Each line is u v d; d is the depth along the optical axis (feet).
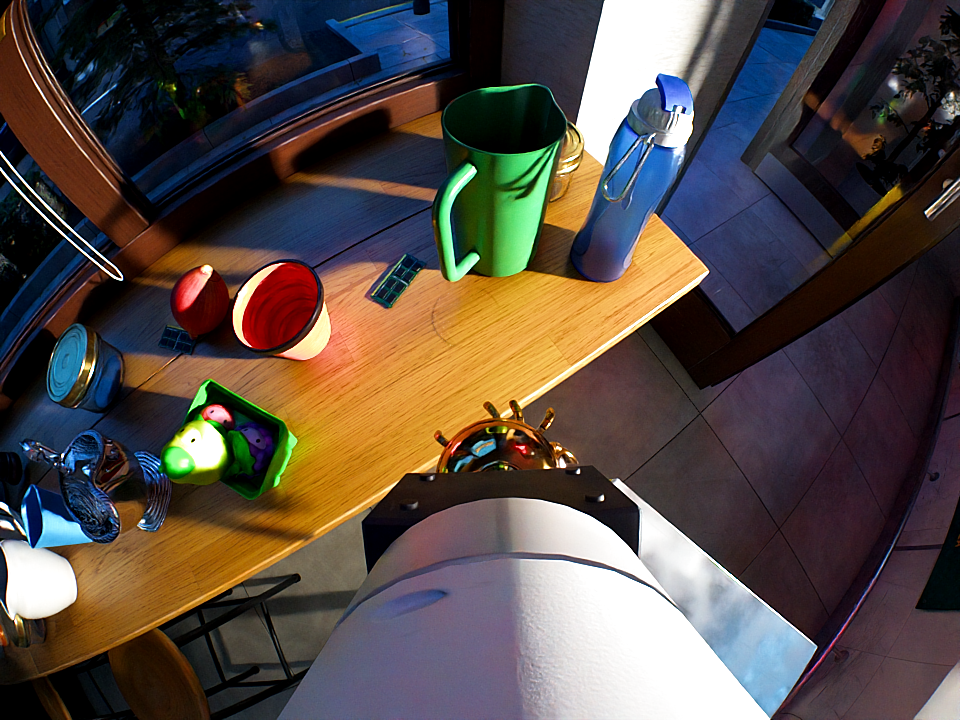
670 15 1.119
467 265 1.158
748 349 3.097
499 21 1.392
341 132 1.481
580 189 1.510
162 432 1.026
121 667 1.103
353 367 1.165
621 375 4.115
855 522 3.473
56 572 0.623
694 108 1.875
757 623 1.054
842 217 4.544
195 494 0.963
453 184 0.805
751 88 7.391
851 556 3.297
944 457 3.080
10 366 0.852
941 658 1.026
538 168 0.857
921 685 1.007
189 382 1.104
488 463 0.742
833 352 4.419
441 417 1.121
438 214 0.831
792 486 3.675
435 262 1.329
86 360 0.847
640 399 4.019
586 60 1.207
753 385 4.151
